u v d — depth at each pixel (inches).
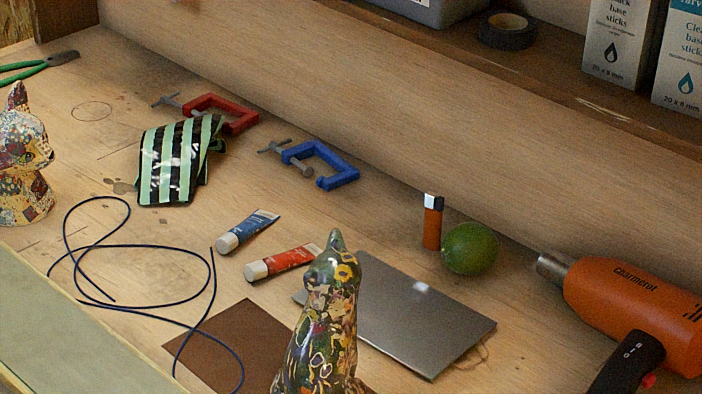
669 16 36.32
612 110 37.81
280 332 45.05
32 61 65.05
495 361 43.75
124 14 67.77
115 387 41.04
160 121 59.79
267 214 52.18
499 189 50.09
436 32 42.99
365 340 44.28
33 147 49.47
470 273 47.57
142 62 65.84
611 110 37.82
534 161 47.78
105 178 54.80
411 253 49.83
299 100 58.34
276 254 48.66
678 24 36.24
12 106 49.85
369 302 46.31
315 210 52.67
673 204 43.28
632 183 44.34
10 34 84.11
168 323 45.45
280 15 56.49
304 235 50.91
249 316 45.89
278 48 57.78
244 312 46.11
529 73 40.09
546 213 48.56
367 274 47.95
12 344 42.99
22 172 49.82
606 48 39.08
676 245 44.02
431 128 51.72
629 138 43.51
